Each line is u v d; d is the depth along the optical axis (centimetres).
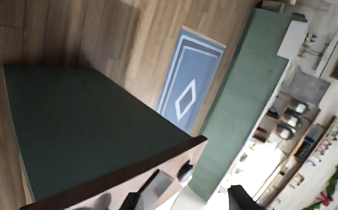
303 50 242.0
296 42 207.8
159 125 69.2
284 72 222.9
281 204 287.8
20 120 44.5
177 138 64.0
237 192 7.3
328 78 229.5
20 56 79.9
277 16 222.2
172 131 67.9
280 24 221.7
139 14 119.5
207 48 209.1
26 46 79.9
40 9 76.3
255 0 245.3
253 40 250.4
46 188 29.9
